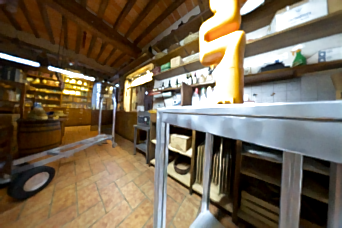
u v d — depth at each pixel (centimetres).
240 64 26.7
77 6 147.1
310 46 74.8
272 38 75.7
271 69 77.6
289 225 27.4
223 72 29.0
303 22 61.8
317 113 6.6
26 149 116.1
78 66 387.9
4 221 50.8
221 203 64.6
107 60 334.4
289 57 83.1
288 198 27.9
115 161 130.1
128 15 174.2
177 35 160.4
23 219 52.9
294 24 66.4
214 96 128.8
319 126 6.6
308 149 7.0
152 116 119.3
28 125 118.4
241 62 26.8
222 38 29.3
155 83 219.2
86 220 56.1
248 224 56.0
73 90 376.7
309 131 7.0
